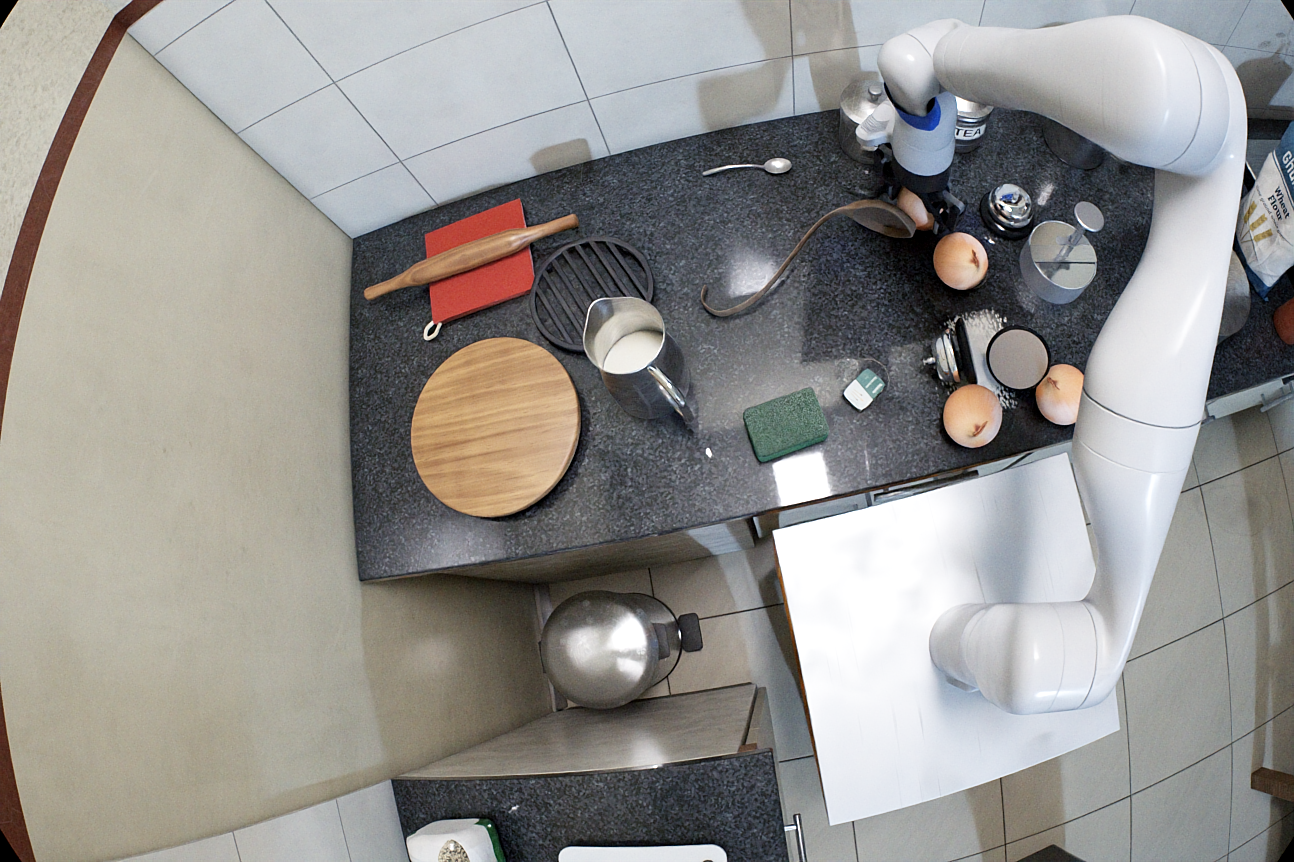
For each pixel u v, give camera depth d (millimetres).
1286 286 732
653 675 1284
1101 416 345
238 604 648
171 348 612
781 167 948
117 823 369
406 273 969
